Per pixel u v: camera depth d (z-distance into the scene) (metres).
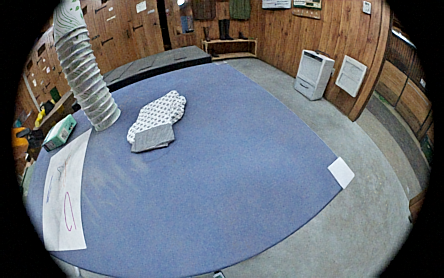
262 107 0.241
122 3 0.847
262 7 1.679
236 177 0.149
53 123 0.367
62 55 0.074
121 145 0.186
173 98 0.234
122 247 0.082
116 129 0.215
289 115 0.224
